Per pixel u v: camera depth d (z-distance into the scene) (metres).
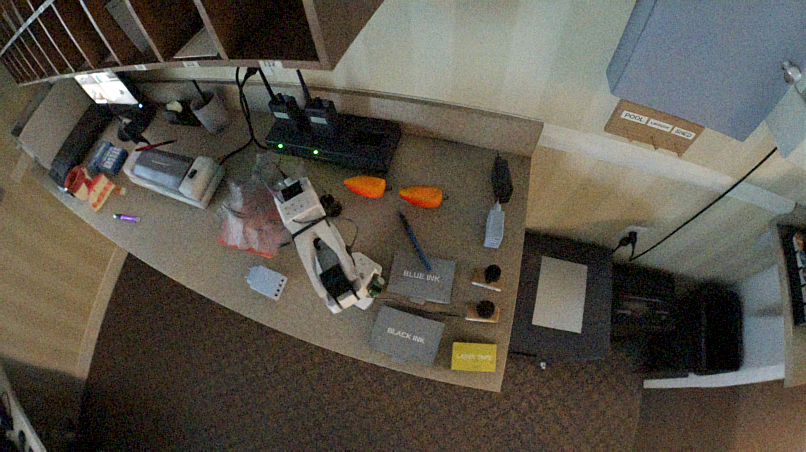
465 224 0.605
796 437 0.719
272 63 0.310
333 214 0.605
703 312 0.918
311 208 0.387
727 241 0.768
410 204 0.627
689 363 0.908
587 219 0.879
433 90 0.612
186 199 0.602
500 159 0.609
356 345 0.493
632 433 1.033
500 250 0.578
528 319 0.866
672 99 0.395
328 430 1.097
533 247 0.979
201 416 1.058
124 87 0.599
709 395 1.056
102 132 0.784
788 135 0.303
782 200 0.522
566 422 1.100
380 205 0.626
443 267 0.545
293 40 0.325
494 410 1.150
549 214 0.908
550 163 0.713
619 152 0.596
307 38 0.325
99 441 0.817
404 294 0.522
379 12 0.480
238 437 1.034
